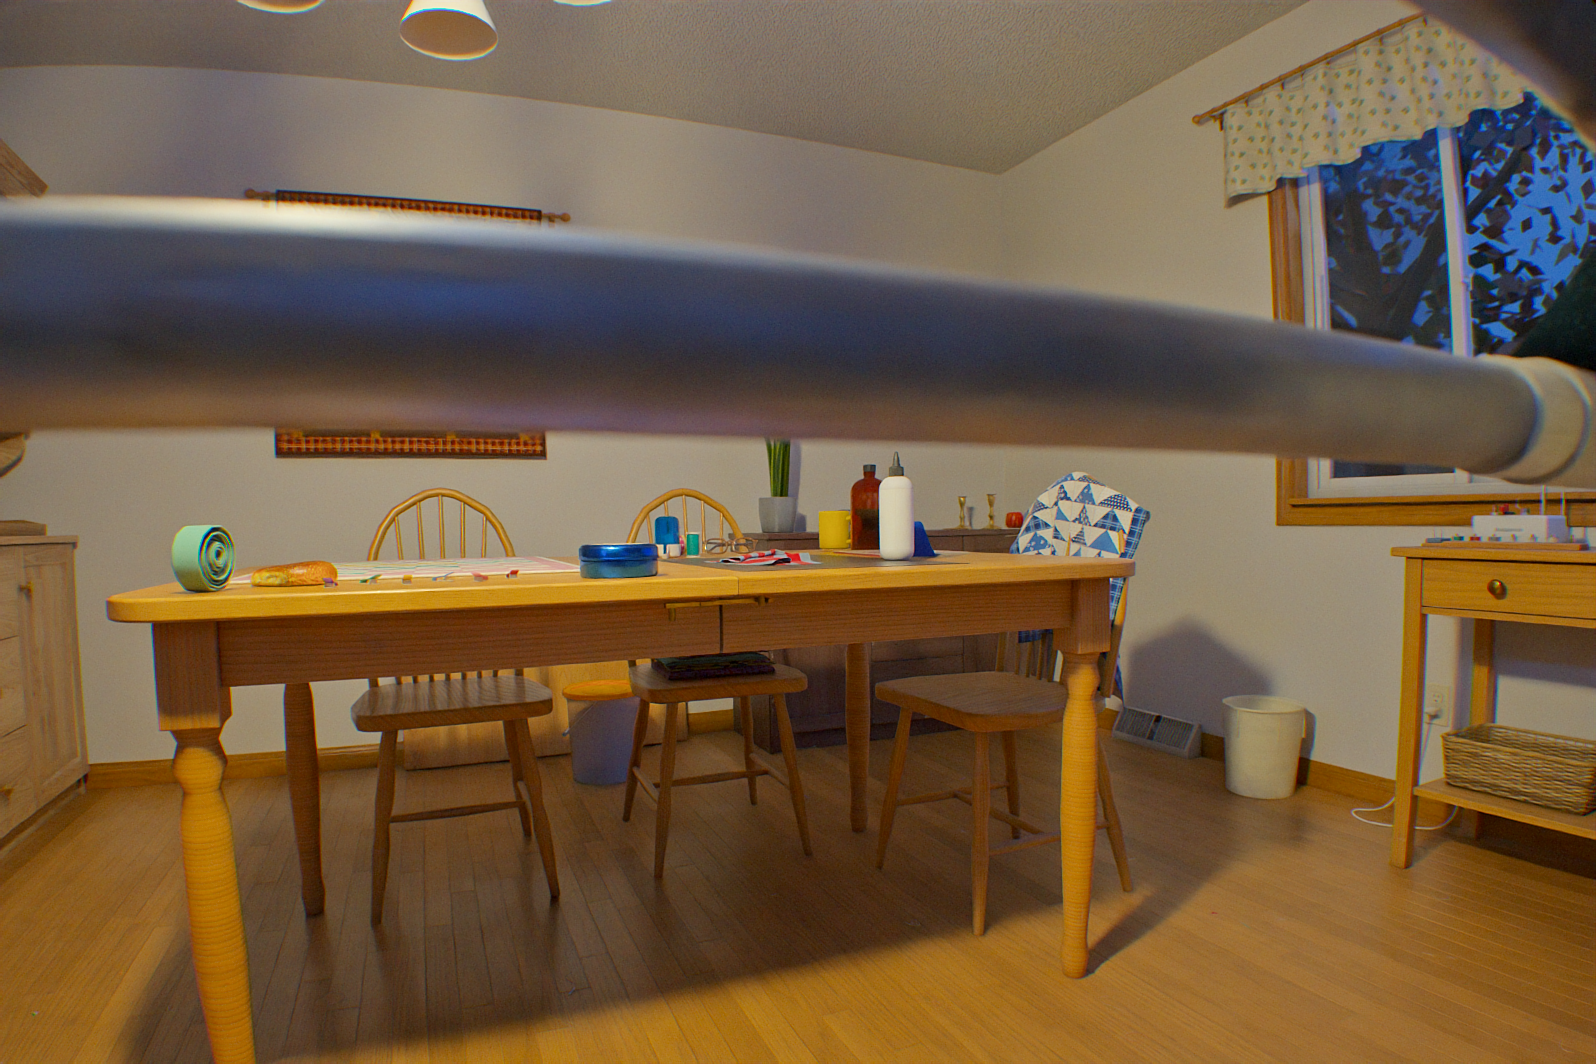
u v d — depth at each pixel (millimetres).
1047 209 3552
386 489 2919
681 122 3265
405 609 982
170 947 1571
